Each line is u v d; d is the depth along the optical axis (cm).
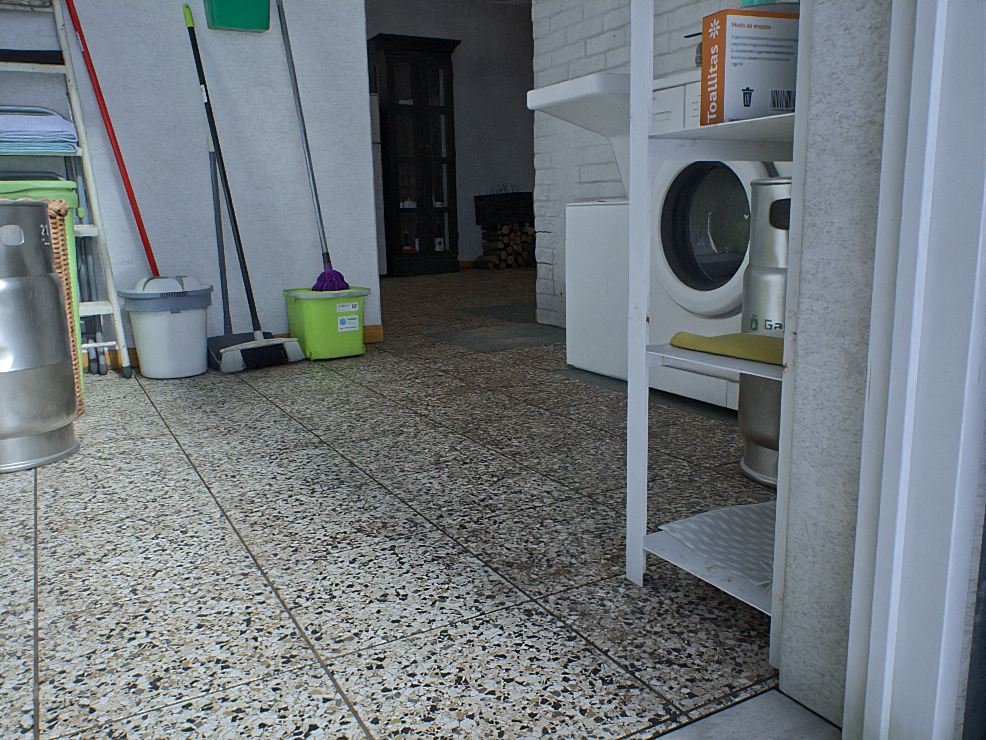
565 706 89.4
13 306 173.6
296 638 105.3
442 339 352.1
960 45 62.7
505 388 251.2
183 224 303.7
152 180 296.1
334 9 317.6
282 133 315.6
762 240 151.9
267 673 97.4
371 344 342.9
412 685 94.1
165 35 290.6
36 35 271.9
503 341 342.3
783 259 147.9
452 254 738.6
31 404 178.5
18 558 132.6
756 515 123.6
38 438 181.9
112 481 170.8
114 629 108.8
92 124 284.0
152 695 93.5
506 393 244.1
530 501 152.8
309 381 269.2
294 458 183.7
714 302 204.0
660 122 218.9
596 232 258.5
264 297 322.7
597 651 100.4
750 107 100.4
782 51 100.5
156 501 157.9
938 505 68.7
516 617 109.3
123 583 122.5
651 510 146.7
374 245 341.2
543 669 96.7
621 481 162.7
